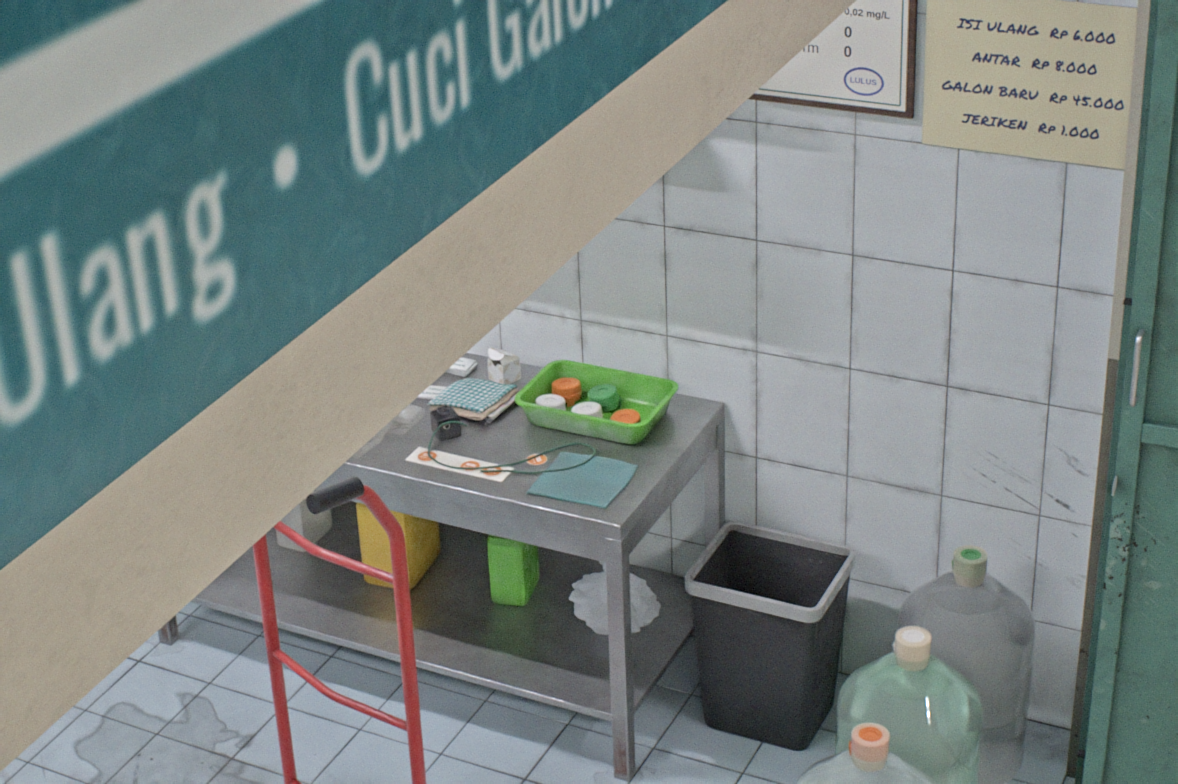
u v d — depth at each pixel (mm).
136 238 752
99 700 4383
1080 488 3777
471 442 4041
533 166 1047
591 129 1103
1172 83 2872
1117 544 3248
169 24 747
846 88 3648
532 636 4205
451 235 980
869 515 4052
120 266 746
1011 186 3582
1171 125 2901
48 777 4153
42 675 751
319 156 856
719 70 1259
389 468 3973
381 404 947
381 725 4229
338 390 909
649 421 3945
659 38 1158
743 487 4183
